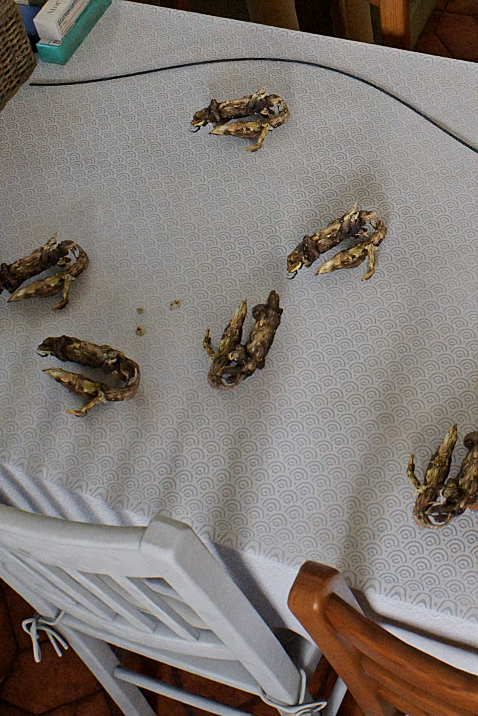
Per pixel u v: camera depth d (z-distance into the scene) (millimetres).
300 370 1075
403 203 1240
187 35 1478
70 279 1146
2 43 1346
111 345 1100
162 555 761
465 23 2695
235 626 905
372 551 928
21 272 1138
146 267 1177
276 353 1091
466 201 1239
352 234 1175
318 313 1128
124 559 784
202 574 816
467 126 1329
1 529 775
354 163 1289
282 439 1016
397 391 1055
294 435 1020
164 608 912
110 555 778
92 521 1021
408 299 1139
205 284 1159
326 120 1344
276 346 1097
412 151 1301
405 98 1370
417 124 1335
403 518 953
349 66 1419
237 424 1029
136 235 1212
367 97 1373
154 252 1193
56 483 978
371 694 957
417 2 2606
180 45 1462
